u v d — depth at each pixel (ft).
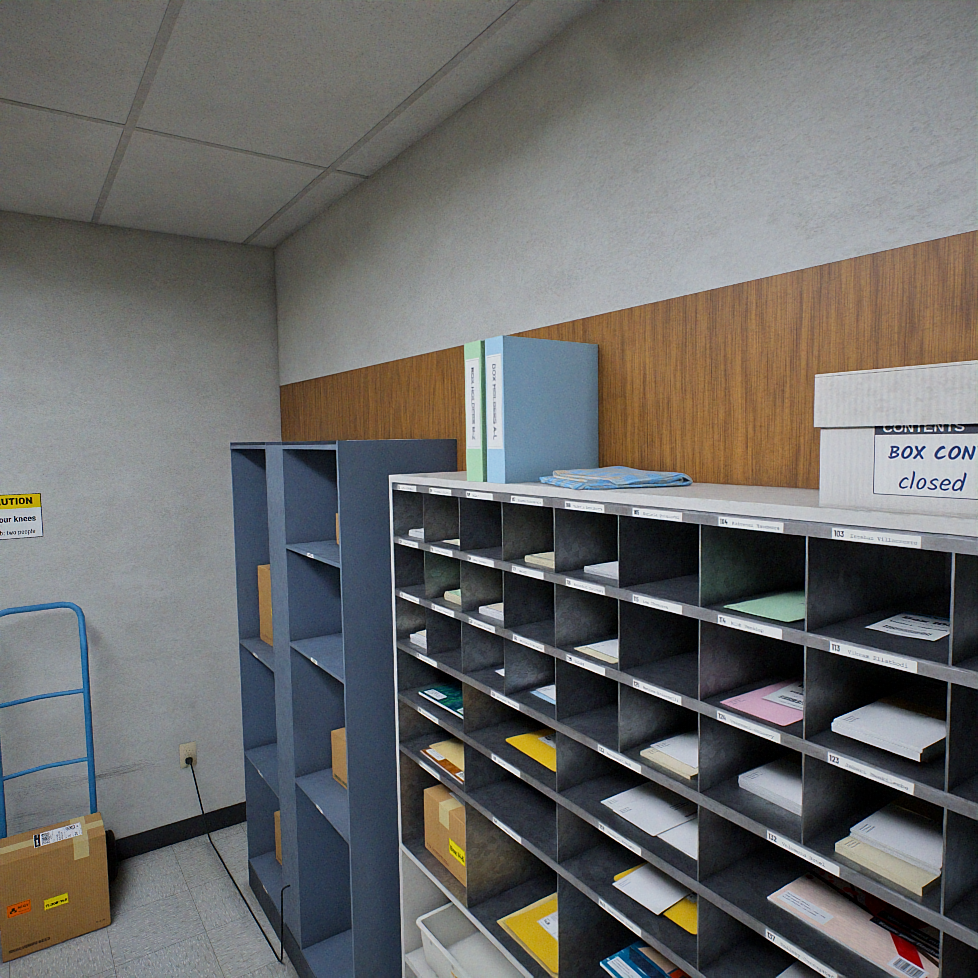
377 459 6.307
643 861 4.378
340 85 5.947
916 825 2.977
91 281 9.547
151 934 8.588
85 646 9.057
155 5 4.820
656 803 4.170
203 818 10.739
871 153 3.429
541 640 4.421
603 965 4.325
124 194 8.457
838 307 3.606
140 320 9.910
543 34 5.243
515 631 4.636
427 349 7.131
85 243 9.485
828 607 2.980
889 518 2.595
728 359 4.172
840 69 3.531
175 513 10.301
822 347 3.689
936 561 3.525
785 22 3.759
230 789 10.961
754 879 3.461
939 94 3.170
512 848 5.545
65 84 5.855
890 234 3.377
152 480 10.104
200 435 10.441
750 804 3.292
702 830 3.437
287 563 7.426
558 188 5.342
